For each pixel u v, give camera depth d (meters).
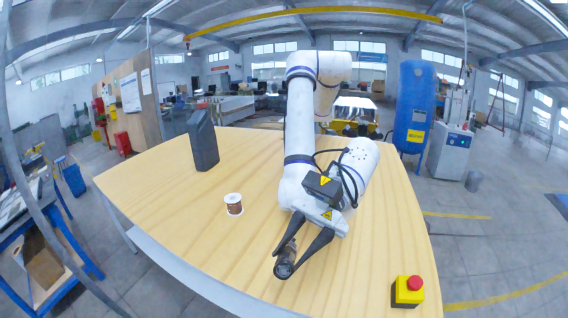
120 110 2.981
